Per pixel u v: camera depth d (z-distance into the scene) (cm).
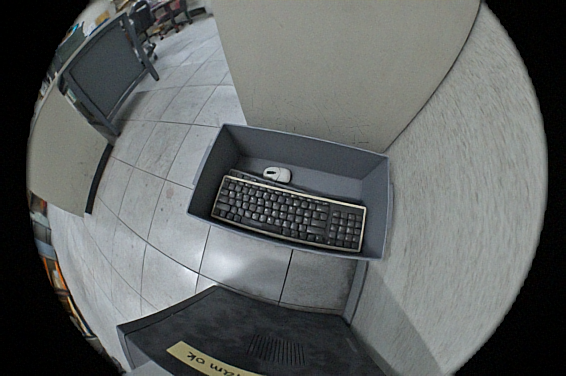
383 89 28.8
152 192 57.2
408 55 19.1
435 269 16.1
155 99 82.2
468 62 10.3
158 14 160.6
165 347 8.5
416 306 15.7
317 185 57.5
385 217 34.6
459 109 16.0
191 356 9.5
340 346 20.4
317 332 27.2
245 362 12.7
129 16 78.0
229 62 31.4
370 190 47.9
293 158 55.2
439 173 22.0
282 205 44.1
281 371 11.9
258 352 16.5
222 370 9.1
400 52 19.4
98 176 57.9
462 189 15.3
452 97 17.5
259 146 52.9
